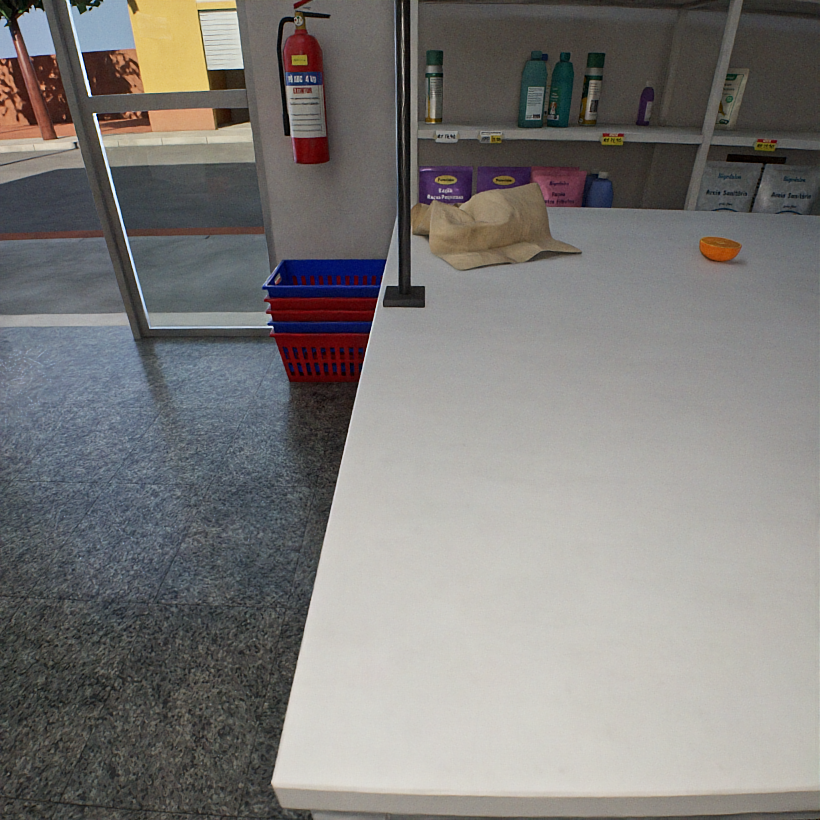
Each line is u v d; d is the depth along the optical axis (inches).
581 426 19.61
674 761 9.85
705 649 11.88
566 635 12.29
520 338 26.07
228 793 33.82
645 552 14.41
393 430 19.44
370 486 16.83
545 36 68.40
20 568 49.71
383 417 20.17
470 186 66.02
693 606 12.89
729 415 20.19
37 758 35.19
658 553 14.37
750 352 24.83
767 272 35.26
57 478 61.24
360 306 72.72
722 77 56.57
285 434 68.85
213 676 40.89
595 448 18.46
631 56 69.32
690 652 11.83
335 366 78.77
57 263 134.39
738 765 9.73
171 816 32.55
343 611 12.90
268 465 63.43
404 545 14.72
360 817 11.27
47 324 100.29
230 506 57.40
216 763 35.42
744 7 62.80
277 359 86.80
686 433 19.19
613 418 20.05
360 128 75.09
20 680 40.08
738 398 21.26
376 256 85.30
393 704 10.93
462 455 18.16
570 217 48.23
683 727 10.40
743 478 17.01
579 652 11.91
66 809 32.58
